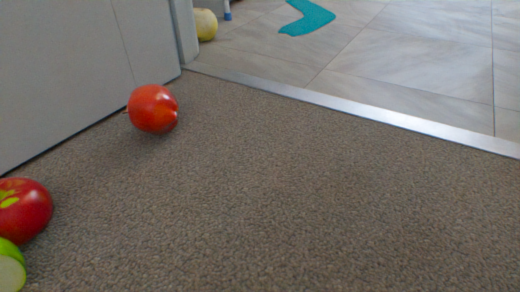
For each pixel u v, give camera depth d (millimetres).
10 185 297
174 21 589
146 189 365
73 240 310
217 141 438
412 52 696
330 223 325
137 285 273
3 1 323
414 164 398
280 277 278
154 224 325
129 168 394
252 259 292
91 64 428
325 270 283
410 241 307
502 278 277
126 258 294
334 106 507
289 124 471
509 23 861
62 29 381
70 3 380
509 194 356
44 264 289
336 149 423
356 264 288
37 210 294
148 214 335
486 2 1043
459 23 863
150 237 312
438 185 368
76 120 435
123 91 489
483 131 455
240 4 1036
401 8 988
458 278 277
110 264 289
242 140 440
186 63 642
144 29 486
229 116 489
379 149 422
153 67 526
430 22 871
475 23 862
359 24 859
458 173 384
